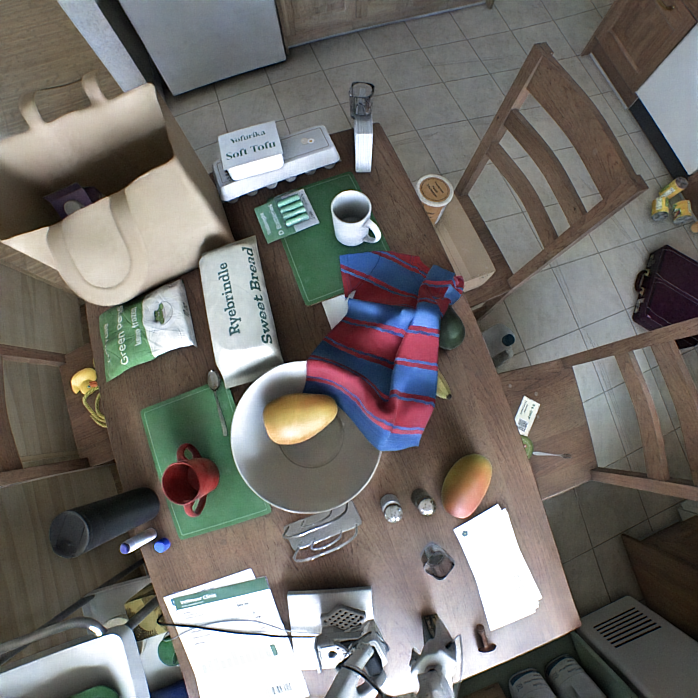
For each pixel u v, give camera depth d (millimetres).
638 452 1359
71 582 921
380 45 1758
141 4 1251
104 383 673
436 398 665
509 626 587
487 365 675
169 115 484
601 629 1132
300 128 1644
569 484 912
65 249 403
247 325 578
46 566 868
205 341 687
